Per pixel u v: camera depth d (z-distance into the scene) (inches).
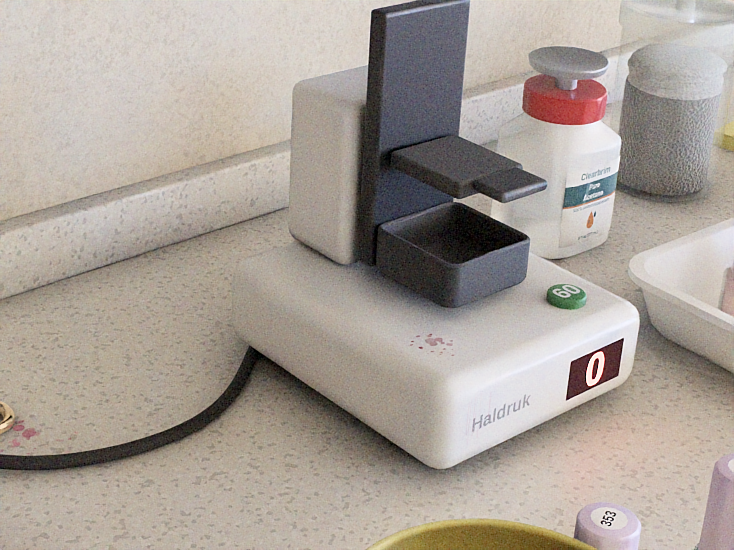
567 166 30.20
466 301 24.34
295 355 25.25
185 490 22.98
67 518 22.16
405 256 24.63
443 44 24.61
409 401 23.06
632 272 27.83
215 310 28.42
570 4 38.63
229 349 27.07
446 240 26.27
